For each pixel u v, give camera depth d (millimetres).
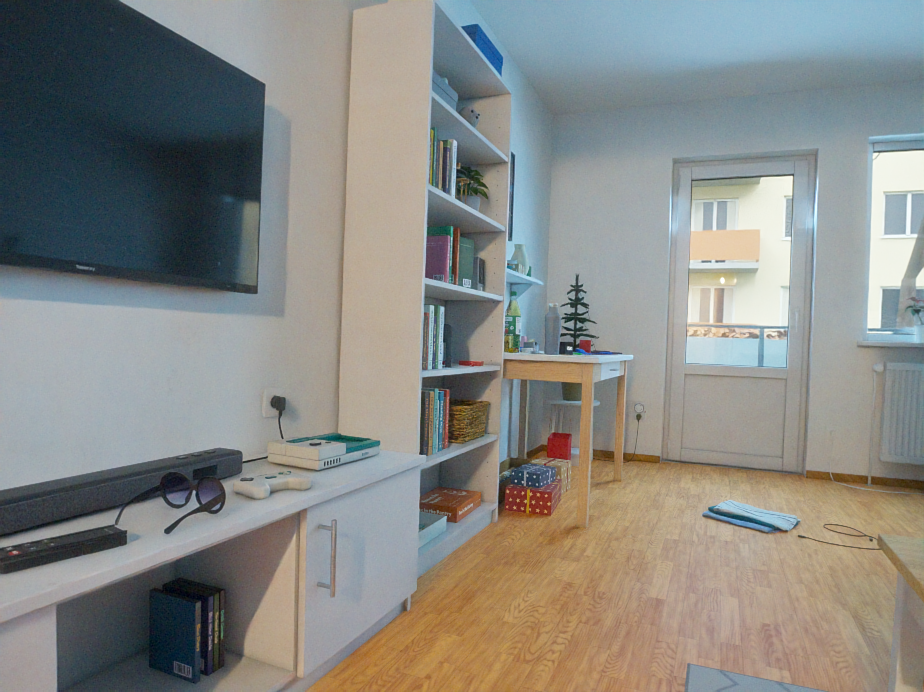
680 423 4164
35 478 1123
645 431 4161
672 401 4185
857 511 2986
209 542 998
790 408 3897
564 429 4383
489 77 2452
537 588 1941
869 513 2952
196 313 1471
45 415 1138
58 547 839
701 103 4014
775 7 2861
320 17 1865
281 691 1247
